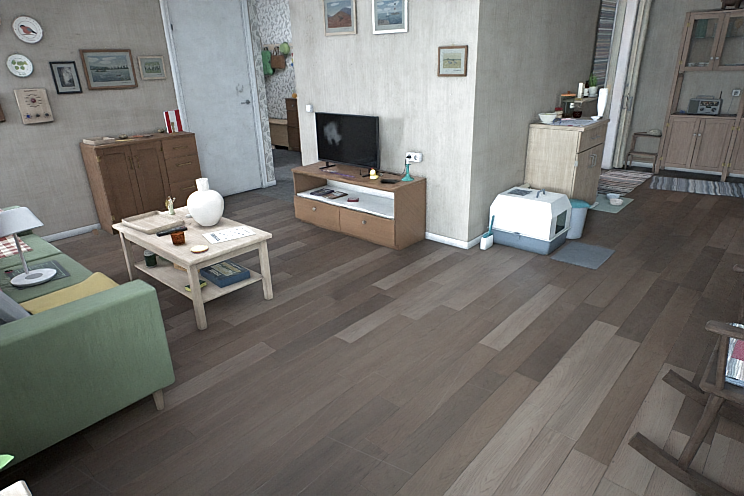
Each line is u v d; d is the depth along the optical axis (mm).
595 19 4667
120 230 3096
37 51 3852
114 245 4082
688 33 5245
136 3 4302
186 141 4565
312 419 2053
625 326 2672
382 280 3300
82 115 4182
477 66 3299
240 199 5316
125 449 1930
